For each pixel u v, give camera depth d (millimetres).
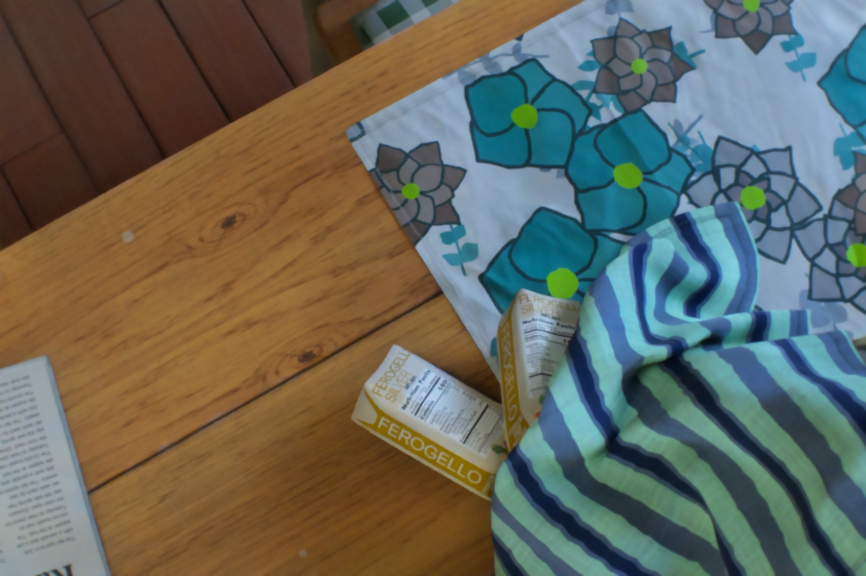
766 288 986
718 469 863
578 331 894
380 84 1022
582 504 882
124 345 978
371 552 945
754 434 838
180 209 1000
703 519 871
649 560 870
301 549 946
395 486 956
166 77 1840
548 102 1017
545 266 990
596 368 879
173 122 1825
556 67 1024
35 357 976
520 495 890
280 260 992
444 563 944
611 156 1008
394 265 991
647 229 994
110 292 986
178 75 1840
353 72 1024
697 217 996
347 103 1018
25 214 1812
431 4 1340
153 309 984
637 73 1022
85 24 1857
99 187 1805
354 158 1009
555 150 1009
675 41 1028
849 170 1006
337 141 1012
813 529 816
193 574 942
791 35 1029
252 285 988
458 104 1017
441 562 944
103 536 948
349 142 1011
